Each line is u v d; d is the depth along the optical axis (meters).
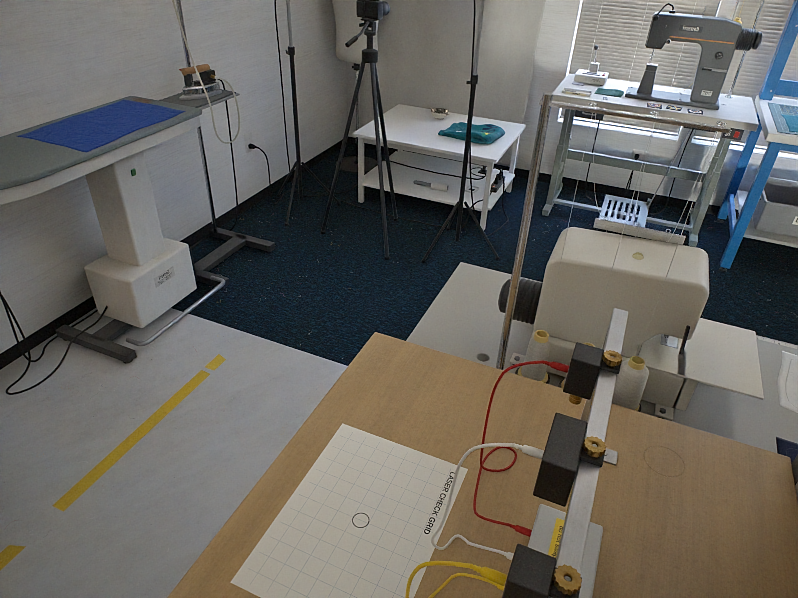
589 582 0.693
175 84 2.809
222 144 3.238
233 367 2.397
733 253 3.104
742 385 1.138
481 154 3.254
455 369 1.084
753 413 1.213
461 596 0.729
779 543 0.807
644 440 0.955
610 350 0.693
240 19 3.114
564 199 3.896
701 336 1.265
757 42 2.898
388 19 3.883
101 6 2.341
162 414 2.167
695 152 3.639
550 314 1.110
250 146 3.444
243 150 3.425
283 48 3.530
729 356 1.212
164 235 3.002
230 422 2.147
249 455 2.024
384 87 4.141
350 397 1.013
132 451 2.020
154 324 2.616
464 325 1.431
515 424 0.974
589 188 4.021
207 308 2.731
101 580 1.640
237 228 3.394
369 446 0.924
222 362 2.419
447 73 3.910
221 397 2.252
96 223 2.590
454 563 0.509
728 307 2.893
